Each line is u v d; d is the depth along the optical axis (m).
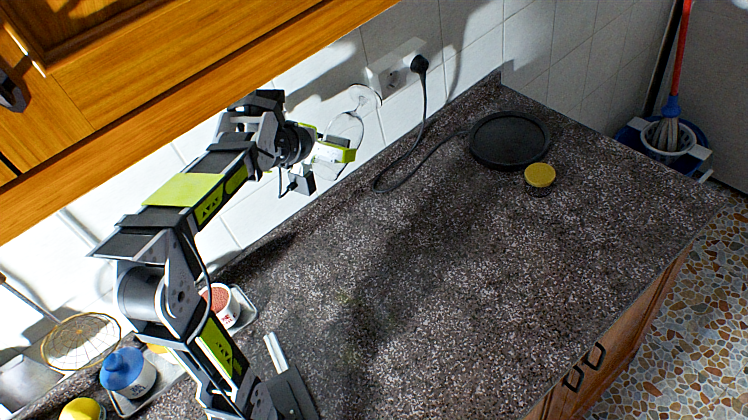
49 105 0.384
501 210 1.069
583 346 0.861
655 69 1.856
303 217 1.109
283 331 0.979
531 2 1.257
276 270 1.073
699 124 1.973
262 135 0.702
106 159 0.440
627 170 1.077
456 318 0.934
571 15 1.404
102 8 0.381
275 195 1.052
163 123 0.455
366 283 1.015
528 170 1.065
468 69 1.239
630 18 1.636
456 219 1.075
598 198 1.045
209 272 1.048
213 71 0.454
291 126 0.810
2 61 0.350
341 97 1.024
